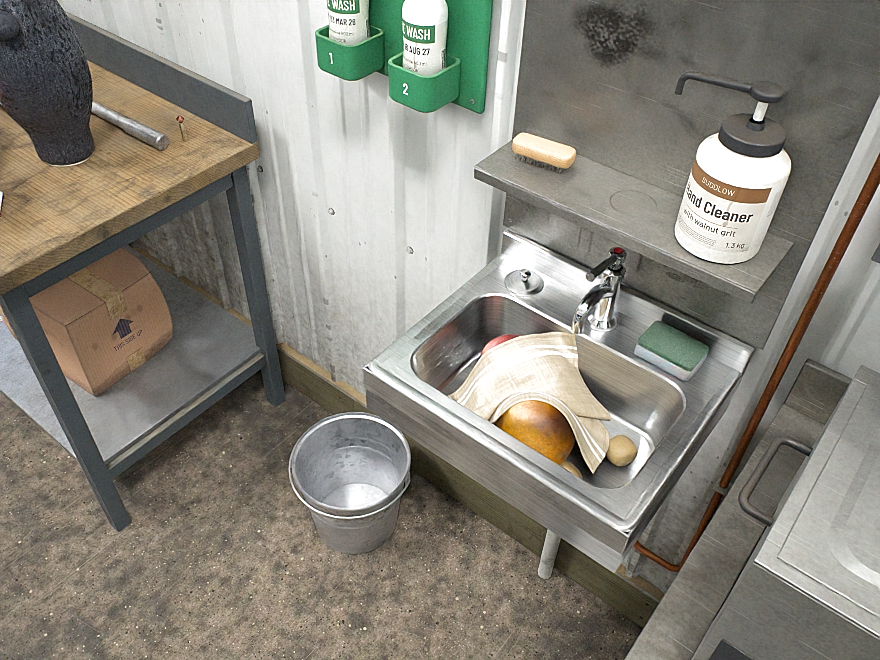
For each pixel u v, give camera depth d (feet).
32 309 4.727
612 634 5.848
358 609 5.932
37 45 4.516
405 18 3.733
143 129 5.325
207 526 6.410
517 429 3.619
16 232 4.630
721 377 3.886
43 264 4.532
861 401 2.590
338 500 6.612
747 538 3.274
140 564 6.148
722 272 3.231
